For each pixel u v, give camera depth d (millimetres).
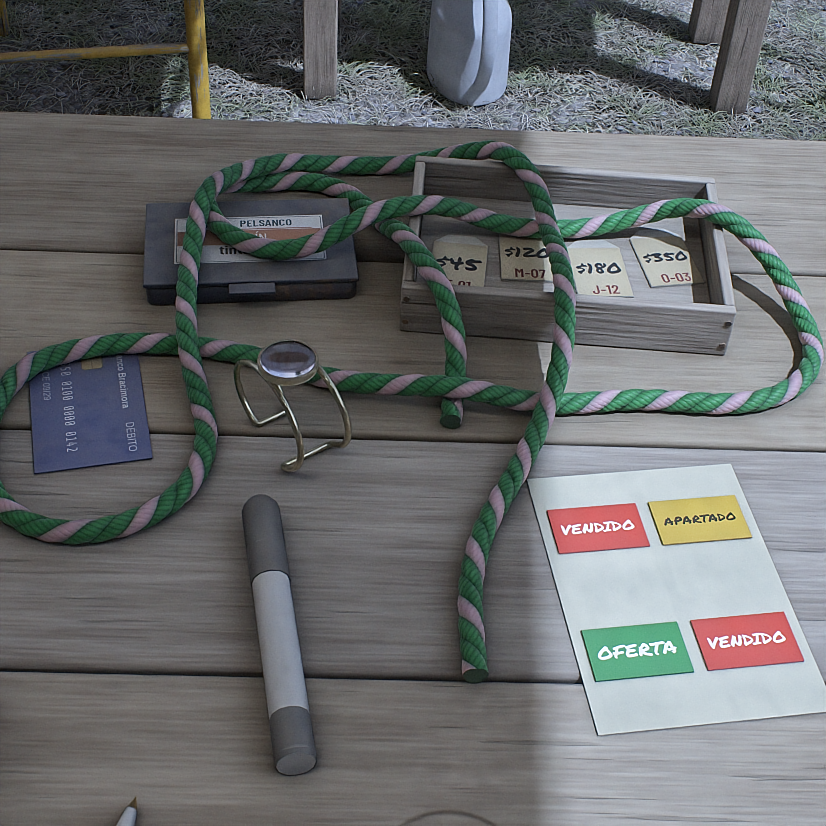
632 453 668
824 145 872
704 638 588
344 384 679
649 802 533
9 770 530
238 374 658
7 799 521
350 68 2643
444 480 650
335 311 734
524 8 2846
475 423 678
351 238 754
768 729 559
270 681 549
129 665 568
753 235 744
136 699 556
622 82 2659
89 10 2756
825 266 782
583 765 543
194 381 672
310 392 689
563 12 2847
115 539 615
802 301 734
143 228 778
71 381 685
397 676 572
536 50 2731
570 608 598
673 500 644
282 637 561
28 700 553
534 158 847
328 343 716
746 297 759
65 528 604
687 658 580
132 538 616
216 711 553
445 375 672
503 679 574
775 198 828
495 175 790
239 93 2564
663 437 677
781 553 627
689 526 633
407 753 544
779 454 673
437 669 573
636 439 676
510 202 799
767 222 810
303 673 558
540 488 648
